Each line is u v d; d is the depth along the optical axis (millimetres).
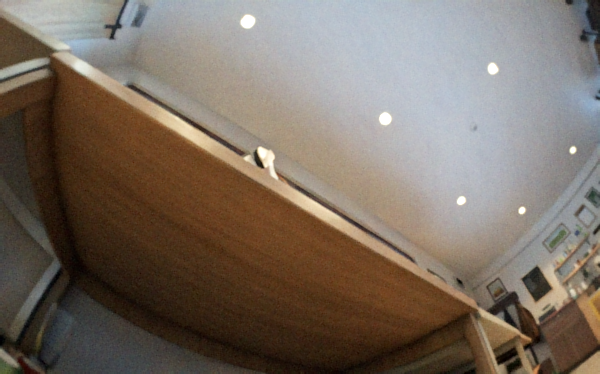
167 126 192
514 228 2637
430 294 375
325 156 2034
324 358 603
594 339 763
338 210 1966
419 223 2519
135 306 447
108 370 291
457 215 2454
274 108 1764
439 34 1307
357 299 369
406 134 1887
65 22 372
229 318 430
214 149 221
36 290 218
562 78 1210
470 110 1689
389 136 1906
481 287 3180
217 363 533
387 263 311
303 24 1343
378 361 614
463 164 2040
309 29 1370
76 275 352
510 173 2069
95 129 178
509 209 2406
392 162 2060
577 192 1968
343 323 431
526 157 1918
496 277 3000
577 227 1840
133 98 179
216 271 325
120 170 215
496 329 575
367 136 1913
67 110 152
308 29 1370
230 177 227
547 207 2390
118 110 170
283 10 1265
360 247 289
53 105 141
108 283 403
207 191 237
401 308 401
